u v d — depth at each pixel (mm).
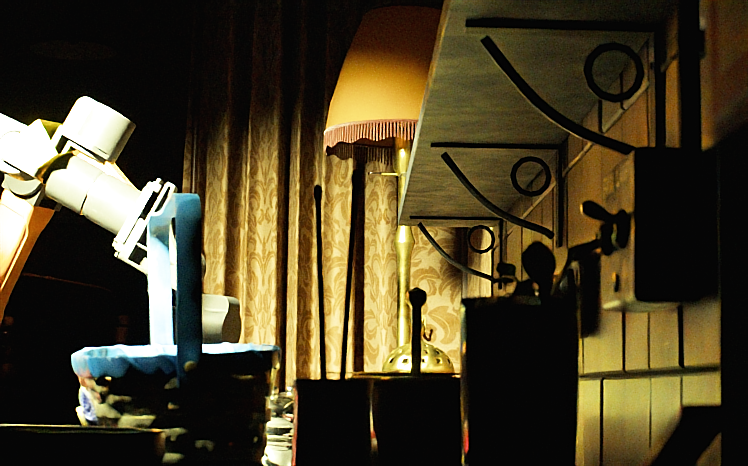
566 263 847
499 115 1301
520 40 1021
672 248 839
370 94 2292
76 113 1658
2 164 1630
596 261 1254
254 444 1101
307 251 2958
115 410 1070
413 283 3000
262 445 1107
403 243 2356
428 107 1267
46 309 6016
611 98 974
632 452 1057
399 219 2109
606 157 1196
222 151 2888
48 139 1620
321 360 875
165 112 6161
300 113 2907
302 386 841
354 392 839
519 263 1842
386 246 2894
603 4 922
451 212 2011
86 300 6031
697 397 853
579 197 1350
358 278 2983
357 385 840
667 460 603
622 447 1105
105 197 1637
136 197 1647
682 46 826
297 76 2945
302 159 2920
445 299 2999
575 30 973
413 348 1119
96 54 5455
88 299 6032
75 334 6010
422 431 951
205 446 1083
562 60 1081
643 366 1020
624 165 874
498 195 1832
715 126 510
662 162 846
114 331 5712
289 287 2933
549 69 1112
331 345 2892
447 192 1809
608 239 916
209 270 2919
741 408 787
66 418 5727
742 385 789
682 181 826
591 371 1260
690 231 826
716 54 510
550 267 842
